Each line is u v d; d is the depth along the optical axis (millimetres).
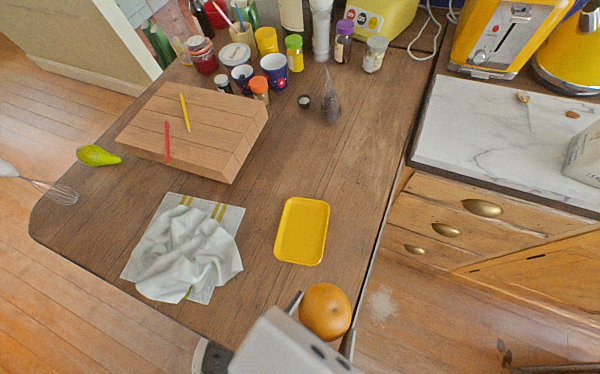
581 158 432
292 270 456
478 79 634
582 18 484
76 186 587
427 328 1130
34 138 1916
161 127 549
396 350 1097
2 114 2083
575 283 787
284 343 89
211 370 939
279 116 638
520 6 484
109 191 572
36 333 1254
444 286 1201
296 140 597
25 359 1203
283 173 556
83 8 1364
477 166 490
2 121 2041
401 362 1076
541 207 525
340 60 692
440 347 1089
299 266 458
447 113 559
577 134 482
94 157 571
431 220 762
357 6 692
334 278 443
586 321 1008
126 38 1491
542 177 468
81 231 530
